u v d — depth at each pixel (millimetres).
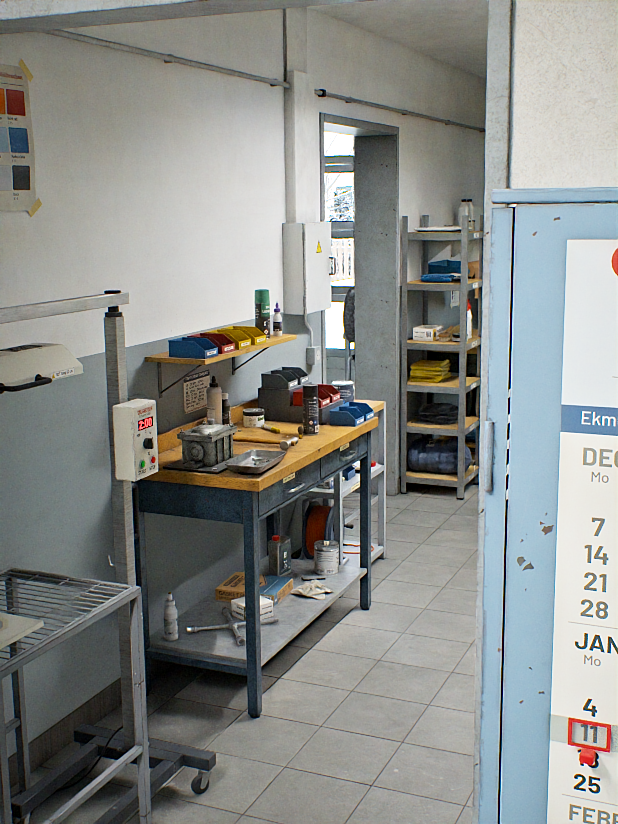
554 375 868
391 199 6366
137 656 2942
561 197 841
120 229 3746
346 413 4485
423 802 3274
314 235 5004
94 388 3666
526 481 894
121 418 3083
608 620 883
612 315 838
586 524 876
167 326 4078
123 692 3316
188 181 4150
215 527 4545
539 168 1453
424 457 6735
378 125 5992
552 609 905
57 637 2588
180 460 3879
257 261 4742
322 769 3472
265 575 4559
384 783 3384
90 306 2970
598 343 846
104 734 3464
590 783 915
